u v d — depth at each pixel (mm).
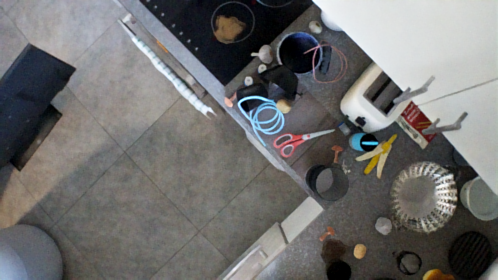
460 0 529
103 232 2360
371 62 1500
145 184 2379
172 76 1681
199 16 1508
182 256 2350
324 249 1455
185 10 1510
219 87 1496
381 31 799
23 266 1887
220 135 2396
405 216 1443
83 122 2405
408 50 768
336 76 1497
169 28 1506
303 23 1511
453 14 567
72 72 2351
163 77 2420
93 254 2351
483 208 1410
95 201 2373
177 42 1508
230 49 1499
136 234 2359
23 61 1847
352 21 871
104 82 2420
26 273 1887
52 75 2164
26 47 1820
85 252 2352
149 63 2427
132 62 2428
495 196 1403
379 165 1468
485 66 595
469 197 1354
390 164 1474
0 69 2431
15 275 1796
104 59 2430
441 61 697
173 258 2349
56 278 2218
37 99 2162
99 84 2420
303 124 1483
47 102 2279
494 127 706
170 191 2375
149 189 2377
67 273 2343
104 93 2416
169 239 2357
